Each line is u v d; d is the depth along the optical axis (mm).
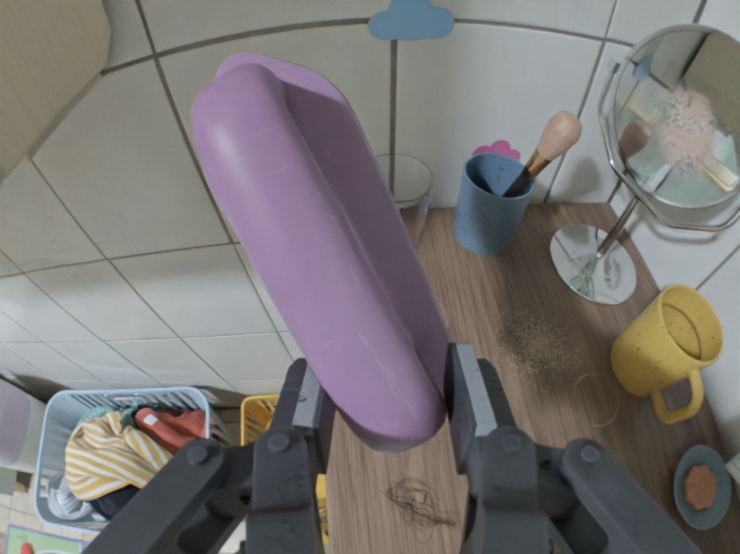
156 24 214
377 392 87
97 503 653
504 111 316
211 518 74
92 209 360
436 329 133
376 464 259
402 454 263
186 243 432
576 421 267
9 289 463
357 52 263
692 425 247
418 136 338
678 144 209
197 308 562
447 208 414
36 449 718
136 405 809
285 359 758
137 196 357
